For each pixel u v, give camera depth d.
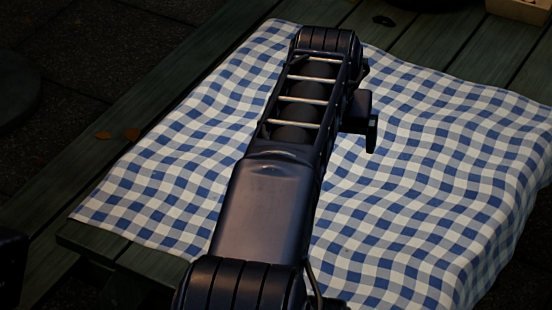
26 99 3.596
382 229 2.161
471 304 2.134
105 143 2.825
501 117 2.412
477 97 2.465
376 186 2.252
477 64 2.558
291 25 2.672
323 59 1.370
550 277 3.075
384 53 2.589
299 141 1.195
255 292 0.985
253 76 2.527
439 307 2.003
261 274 1.001
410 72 2.534
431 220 2.178
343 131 1.558
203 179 2.272
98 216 2.192
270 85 2.502
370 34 2.648
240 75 2.527
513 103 2.448
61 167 2.758
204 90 2.474
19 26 4.009
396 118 2.412
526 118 2.407
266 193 1.092
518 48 2.605
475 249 2.111
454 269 2.066
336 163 2.305
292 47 1.418
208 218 2.188
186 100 2.451
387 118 2.412
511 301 3.011
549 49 2.602
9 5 4.114
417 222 2.174
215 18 3.236
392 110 2.433
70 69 3.810
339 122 1.332
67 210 2.644
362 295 2.035
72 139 3.533
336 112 1.330
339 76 1.317
